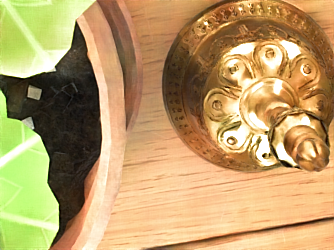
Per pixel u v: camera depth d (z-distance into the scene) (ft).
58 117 0.552
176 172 0.958
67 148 0.557
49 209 0.302
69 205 0.577
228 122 0.720
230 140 0.727
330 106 0.724
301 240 0.976
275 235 0.975
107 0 0.838
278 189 0.958
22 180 0.300
